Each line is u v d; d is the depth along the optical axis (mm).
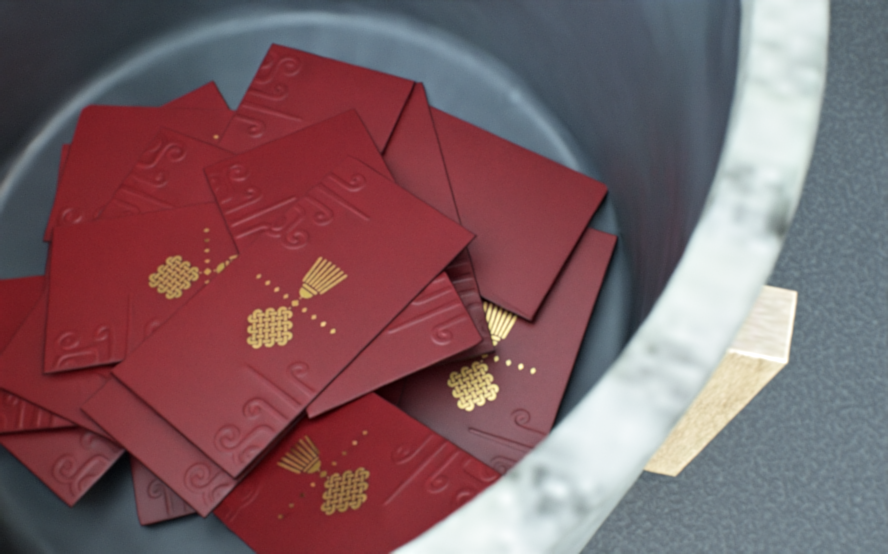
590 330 607
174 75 667
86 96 665
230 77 665
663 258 477
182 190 626
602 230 623
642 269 557
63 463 572
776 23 291
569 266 609
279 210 606
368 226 591
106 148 650
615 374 265
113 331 580
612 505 328
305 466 525
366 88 648
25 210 646
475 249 609
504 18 602
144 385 553
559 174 624
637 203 554
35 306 601
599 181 625
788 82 286
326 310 566
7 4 575
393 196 601
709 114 377
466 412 584
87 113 662
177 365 558
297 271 581
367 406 536
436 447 499
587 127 606
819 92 286
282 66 660
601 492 257
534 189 621
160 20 657
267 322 566
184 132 649
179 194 625
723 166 281
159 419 554
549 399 584
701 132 392
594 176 628
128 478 596
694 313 268
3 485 598
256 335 562
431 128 640
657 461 719
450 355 547
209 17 670
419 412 586
